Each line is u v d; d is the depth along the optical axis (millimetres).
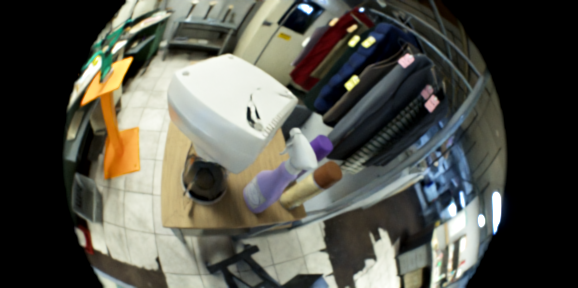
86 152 480
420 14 582
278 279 1164
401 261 1923
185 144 488
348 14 552
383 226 2402
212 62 222
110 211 592
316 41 764
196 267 890
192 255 934
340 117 723
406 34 365
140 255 626
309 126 1428
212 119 176
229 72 229
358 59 514
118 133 757
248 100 213
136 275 462
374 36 427
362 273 1607
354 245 1821
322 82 726
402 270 1812
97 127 606
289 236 1482
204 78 192
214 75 206
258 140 189
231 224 441
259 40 1674
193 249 970
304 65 866
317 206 1279
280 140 744
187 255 909
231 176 527
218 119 176
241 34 2341
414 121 501
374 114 514
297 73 910
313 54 804
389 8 1217
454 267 817
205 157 283
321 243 1609
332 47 755
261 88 246
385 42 424
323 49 771
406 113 485
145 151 1105
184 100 171
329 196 1190
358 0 1728
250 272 1095
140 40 878
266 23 1458
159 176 1103
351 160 678
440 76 1711
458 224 1315
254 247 1118
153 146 1181
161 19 885
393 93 438
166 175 400
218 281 911
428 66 300
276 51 1886
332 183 424
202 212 412
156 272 641
